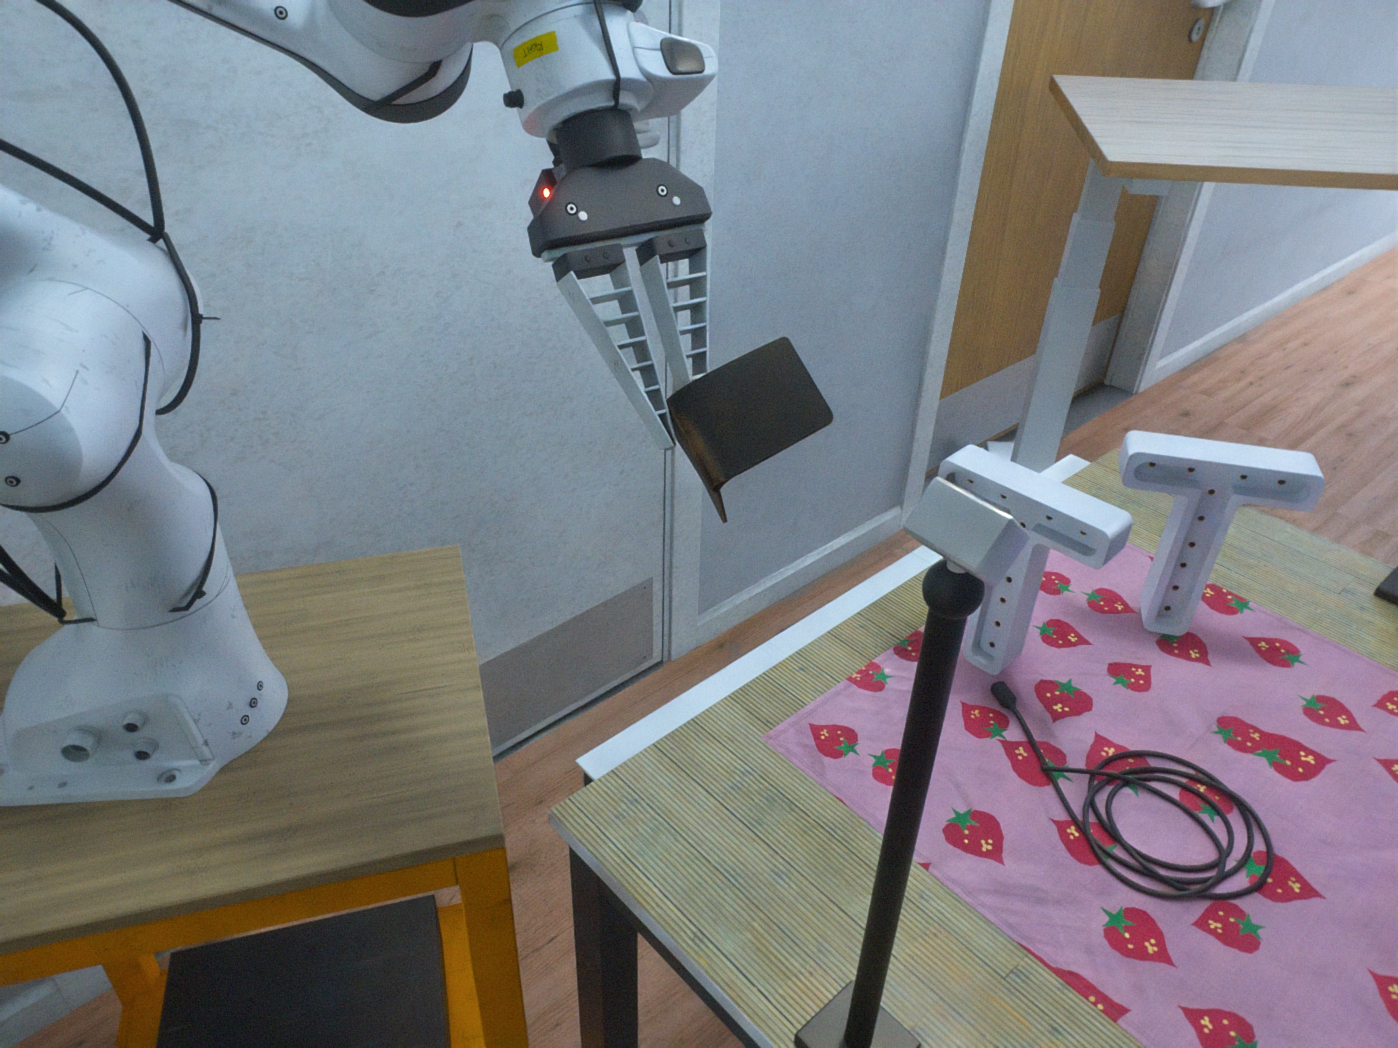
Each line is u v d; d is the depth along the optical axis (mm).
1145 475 971
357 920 1284
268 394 1237
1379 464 2728
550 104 641
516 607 1686
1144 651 1026
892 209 1885
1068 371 2155
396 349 1324
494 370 1442
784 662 1000
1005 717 947
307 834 799
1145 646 1033
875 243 1896
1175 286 2850
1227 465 935
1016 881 805
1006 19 1838
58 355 625
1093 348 2909
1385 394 3050
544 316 1458
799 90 1598
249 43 1058
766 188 1645
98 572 742
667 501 1823
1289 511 2537
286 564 1359
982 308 2415
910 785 537
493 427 1486
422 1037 1168
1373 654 1034
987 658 998
